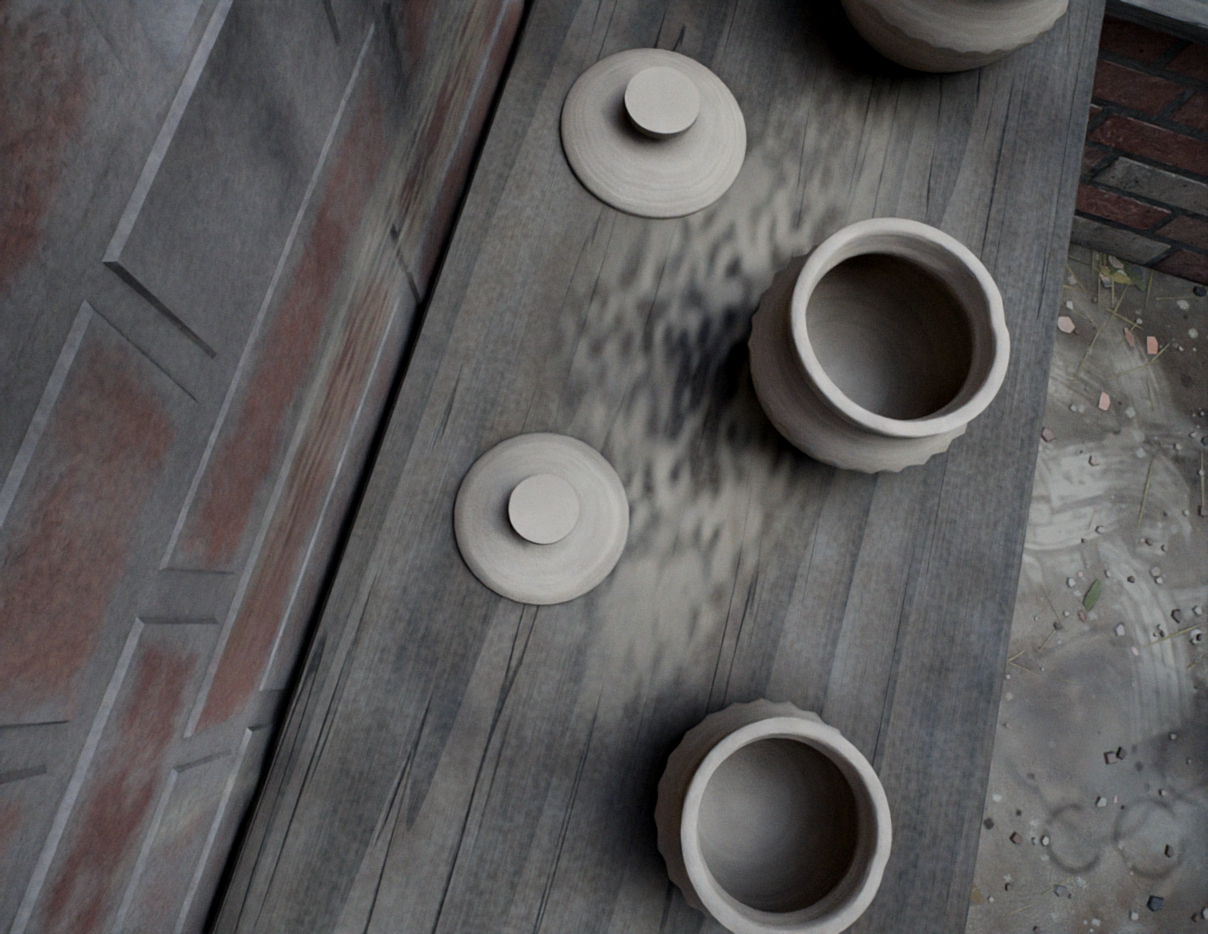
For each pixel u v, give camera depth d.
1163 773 1.472
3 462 0.193
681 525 0.524
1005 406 0.566
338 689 0.481
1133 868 1.431
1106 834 1.438
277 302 0.318
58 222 0.186
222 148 0.245
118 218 0.210
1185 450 1.610
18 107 0.165
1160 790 1.462
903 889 0.493
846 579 0.529
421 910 0.462
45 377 0.199
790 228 0.576
